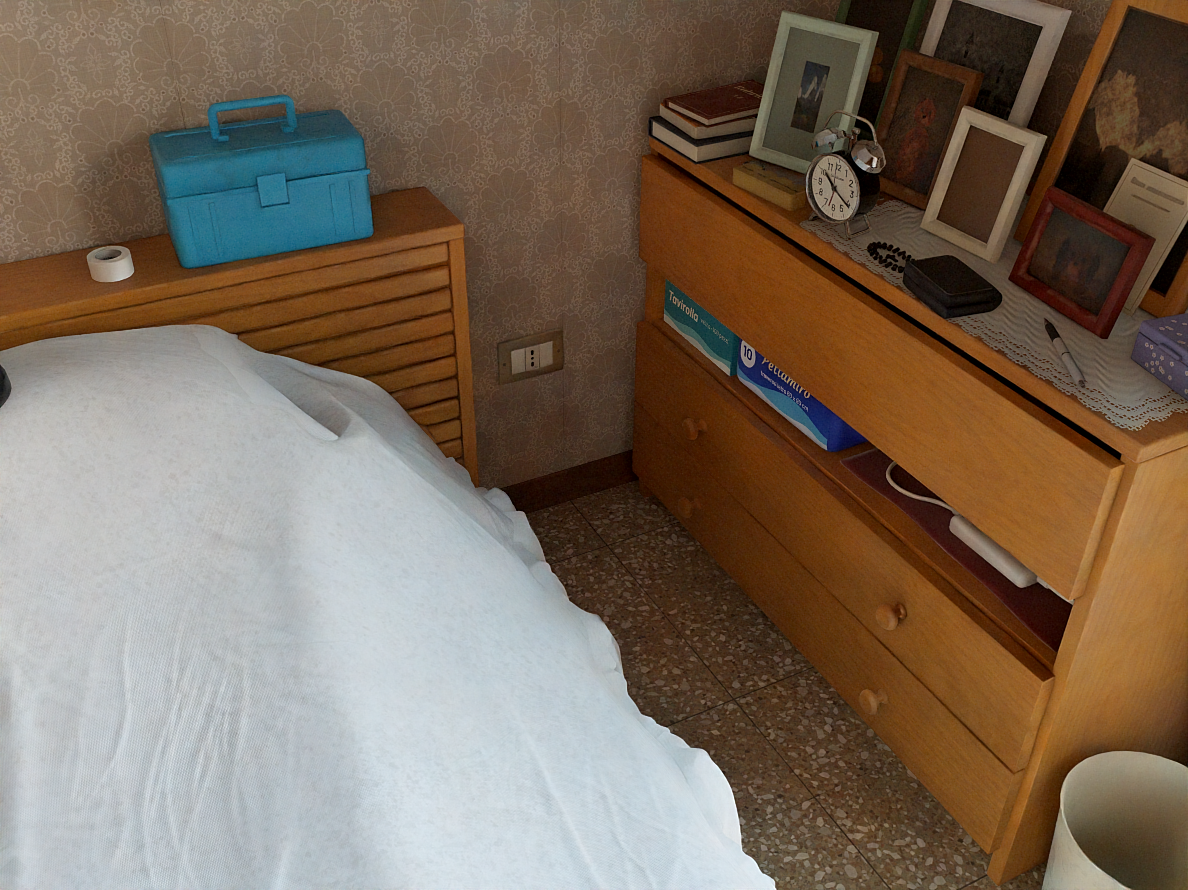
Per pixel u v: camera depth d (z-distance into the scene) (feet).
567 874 3.081
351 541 3.643
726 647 5.998
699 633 6.081
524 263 6.011
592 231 6.105
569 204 5.954
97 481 3.495
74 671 3.174
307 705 3.187
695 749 3.887
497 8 5.246
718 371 5.893
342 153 4.744
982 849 5.011
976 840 4.785
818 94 5.229
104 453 3.548
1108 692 4.381
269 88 4.961
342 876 2.885
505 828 3.126
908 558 4.732
